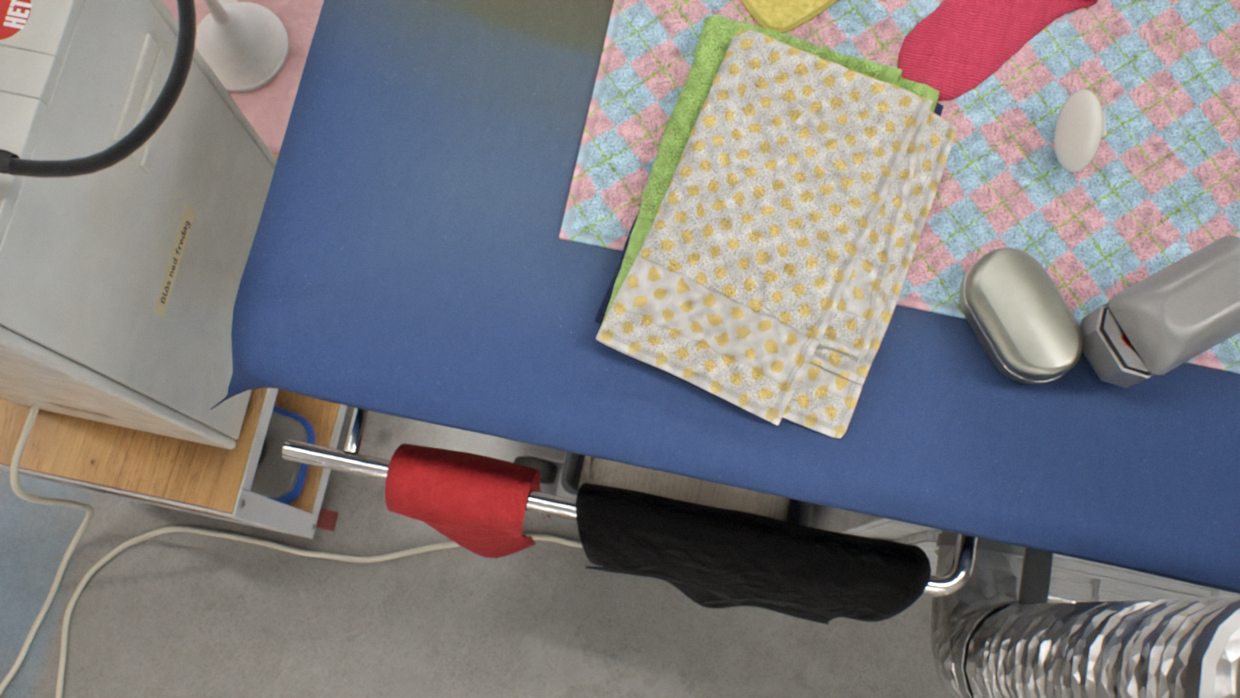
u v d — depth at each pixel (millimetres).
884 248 806
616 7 875
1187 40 870
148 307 993
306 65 859
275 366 805
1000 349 791
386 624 1659
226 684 1640
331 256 831
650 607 1665
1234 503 795
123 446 1291
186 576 1673
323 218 837
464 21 876
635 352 801
